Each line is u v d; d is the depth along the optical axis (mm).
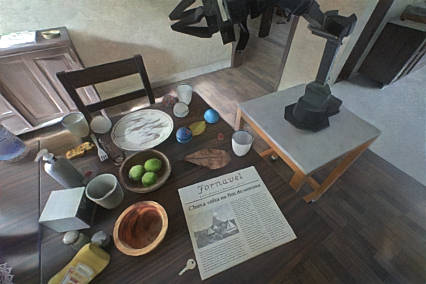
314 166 703
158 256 505
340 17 530
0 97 1429
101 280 467
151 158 693
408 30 2111
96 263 435
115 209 589
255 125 886
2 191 622
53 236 533
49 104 1654
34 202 599
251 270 488
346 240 1248
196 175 679
